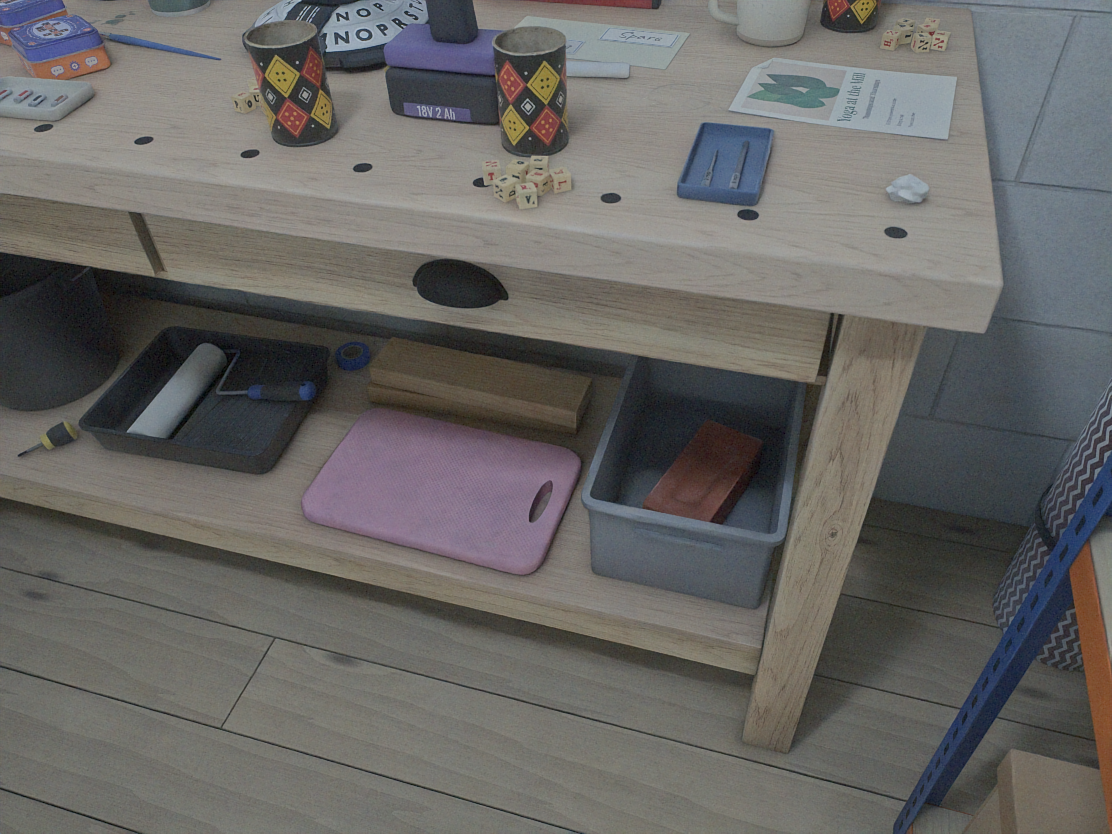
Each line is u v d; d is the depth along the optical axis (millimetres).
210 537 1409
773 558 1277
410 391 1508
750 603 1204
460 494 1347
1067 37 1062
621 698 1388
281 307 1779
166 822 1268
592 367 1650
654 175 789
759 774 1294
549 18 1079
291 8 989
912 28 982
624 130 855
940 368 1433
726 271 714
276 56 786
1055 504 1279
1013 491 1566
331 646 1471
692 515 1252
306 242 899
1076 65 1080
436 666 1438
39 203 972
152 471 1439
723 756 1315
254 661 1454
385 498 1345
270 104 822
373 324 1738
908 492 1639
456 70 842
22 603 1552
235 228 914
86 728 1377
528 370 1482
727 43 1008
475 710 1380
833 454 878
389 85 869
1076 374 1371
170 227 940
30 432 1515
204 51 1033
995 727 1337
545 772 1305
